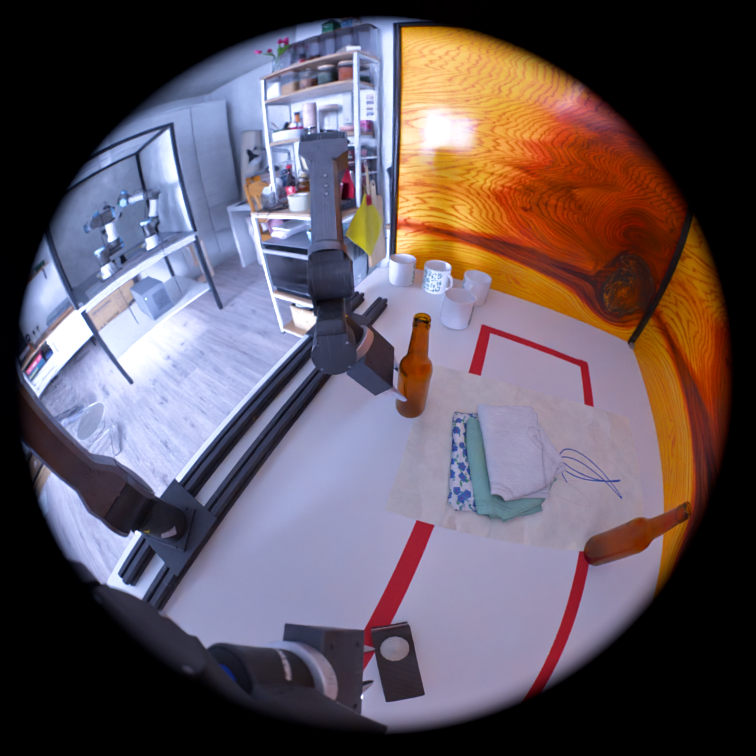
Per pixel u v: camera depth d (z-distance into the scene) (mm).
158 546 294
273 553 345
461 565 334
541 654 206
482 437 456
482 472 413
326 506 403
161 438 1253
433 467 448
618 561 282
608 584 258
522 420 472
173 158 1153
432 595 306
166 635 53
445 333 696
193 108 1411
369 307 723
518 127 464
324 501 408
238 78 1487
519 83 353
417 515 392
